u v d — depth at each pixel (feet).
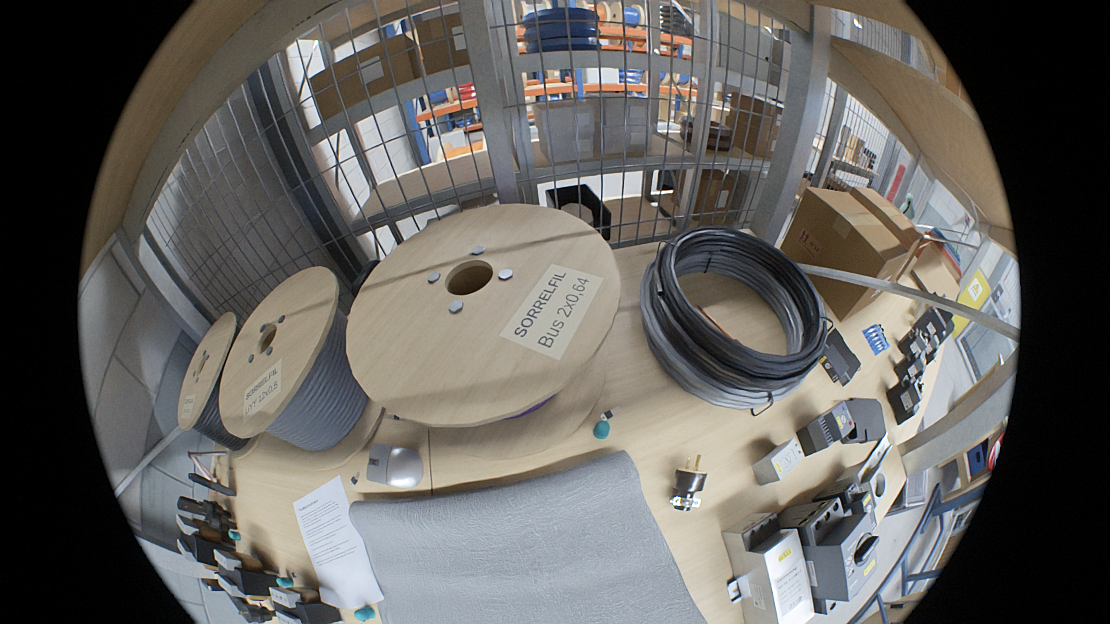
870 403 0.750
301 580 0.488
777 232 1.767
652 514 0.790
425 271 0.985
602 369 1.228
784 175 1.346
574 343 0.716
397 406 0.633
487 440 1.058
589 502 0.827
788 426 0.909
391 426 1.148
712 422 1.021
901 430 0.654
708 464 0.905
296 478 0.904
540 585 0.654
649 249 1.806
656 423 1.066
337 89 0.818
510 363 0.695
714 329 0.941
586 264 0.911
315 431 0.896
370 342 0.784
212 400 0.697
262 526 0.626
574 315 0.775
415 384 0.674
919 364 0.664
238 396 0.645
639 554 0.694
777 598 0.288
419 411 0.622
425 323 0.813
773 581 0.343
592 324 0.750
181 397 0.594
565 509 0.821
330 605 0.417
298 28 0.313
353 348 0.774
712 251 1.478
